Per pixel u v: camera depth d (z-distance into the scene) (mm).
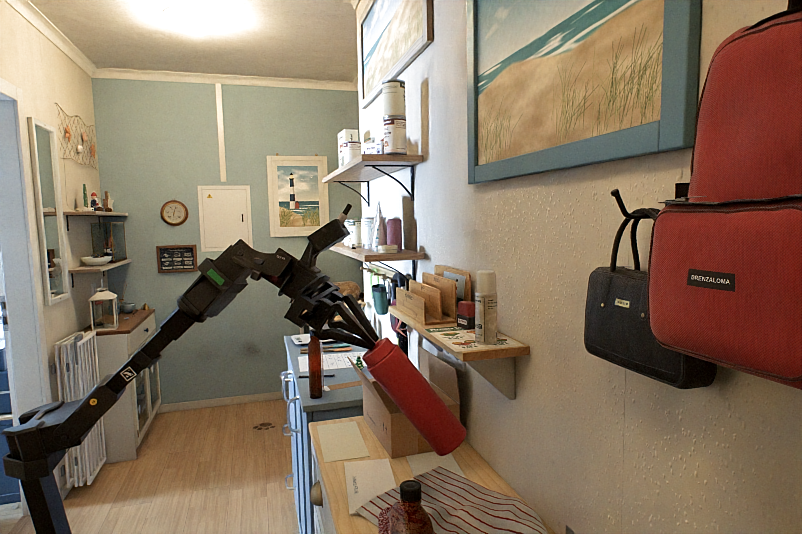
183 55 3196
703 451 624
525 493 1059
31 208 2379
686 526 655
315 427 1454
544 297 953
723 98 450
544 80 897
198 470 2876
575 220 850
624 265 742
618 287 649
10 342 2371
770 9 518
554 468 948
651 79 660
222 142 3701
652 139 650
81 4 2427
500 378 1066
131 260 3600
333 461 1247
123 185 3564
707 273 406
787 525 527
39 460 593
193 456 3050
